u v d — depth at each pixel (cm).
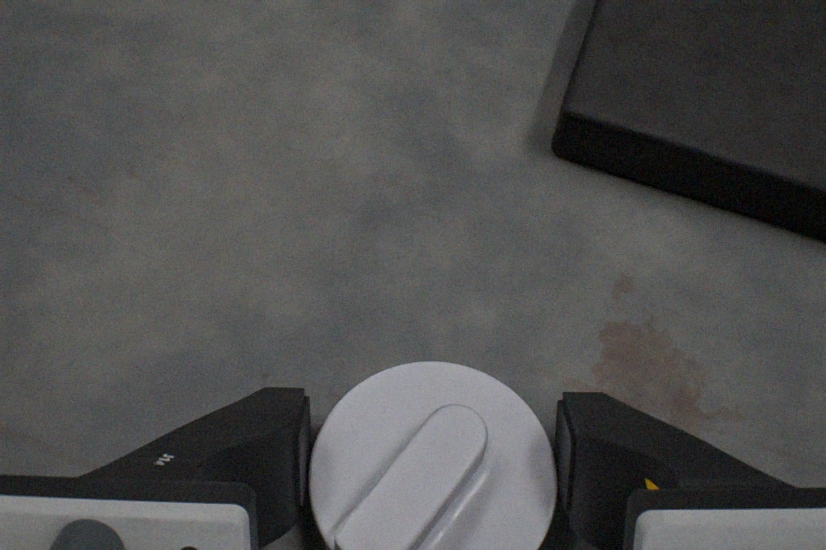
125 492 12.8
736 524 12.1
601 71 23.1
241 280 22.5
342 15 26.3
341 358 21.7
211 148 24.2
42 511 12.2
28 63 25.3
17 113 24.6
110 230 23.1
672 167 23.0
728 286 22.8
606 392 21.5
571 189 23.9
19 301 22.1
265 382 21.4
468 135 24.6
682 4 24.2
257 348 21.8
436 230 23.3
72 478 13.1
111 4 26.3
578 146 23.5
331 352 21.8
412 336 22.0
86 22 26.0
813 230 23.1
